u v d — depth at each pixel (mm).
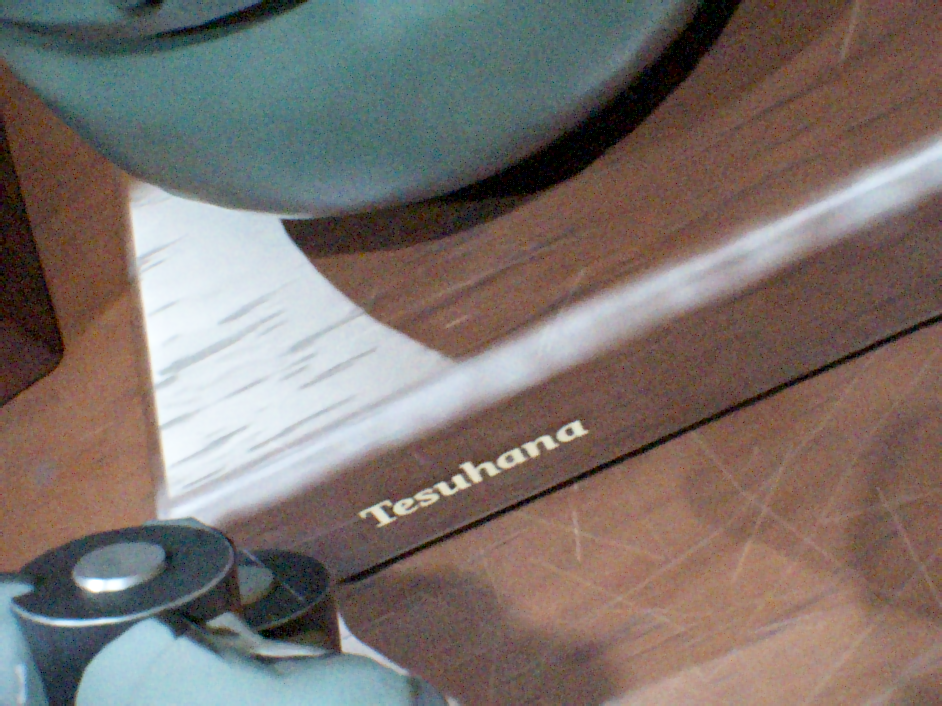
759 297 177
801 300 180
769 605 193
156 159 171
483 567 212
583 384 184
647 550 203
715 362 187
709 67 184
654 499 205
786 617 191
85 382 260
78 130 178
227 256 206
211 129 161
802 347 189
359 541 204
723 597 196
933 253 178
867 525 191
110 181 277
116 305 264
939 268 181
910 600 185
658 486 206
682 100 183
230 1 146
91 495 249
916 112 169
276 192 169
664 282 175
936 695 179
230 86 156
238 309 201
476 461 194
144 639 89
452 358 183
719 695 191
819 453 198
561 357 180
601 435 195
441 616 212
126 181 221
